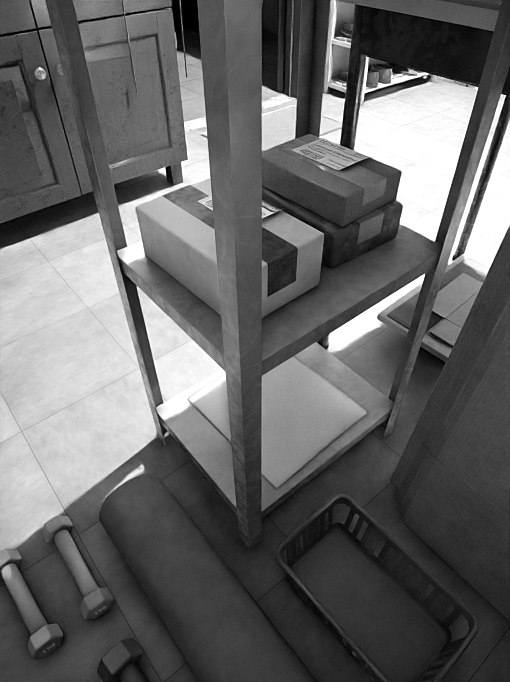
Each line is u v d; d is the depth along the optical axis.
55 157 1.491
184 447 0.907
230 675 0.631
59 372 1.171
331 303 0.611
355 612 0.777
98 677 0.715
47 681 0.711
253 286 0.449
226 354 0.524
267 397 0.984
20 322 1.306
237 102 0.326
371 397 0.981
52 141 1.458
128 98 1.538
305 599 0.771
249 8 0.293
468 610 0.690
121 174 1.670
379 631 0.756
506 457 0.666
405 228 0.740
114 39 1.409
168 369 1.176
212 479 0.851
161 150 1.722
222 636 0.660
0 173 1.413
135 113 1.581
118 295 1.386
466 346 0.707
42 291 1.403
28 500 0.928
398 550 0.768
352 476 0.962
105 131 1.550
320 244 0.589
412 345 0.819
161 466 0.982
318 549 0.853
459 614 0.709
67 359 1.203
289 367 1.043
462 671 0.716
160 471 0.974
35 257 1.531
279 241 0.570
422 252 0.692
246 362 0.513
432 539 0.841
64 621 0.772
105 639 0.754
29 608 0.753
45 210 1.751
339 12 2.459
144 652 0.740
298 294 0.616
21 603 0.759
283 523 0.893
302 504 0.920
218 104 0.331
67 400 1.108
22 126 1.381
